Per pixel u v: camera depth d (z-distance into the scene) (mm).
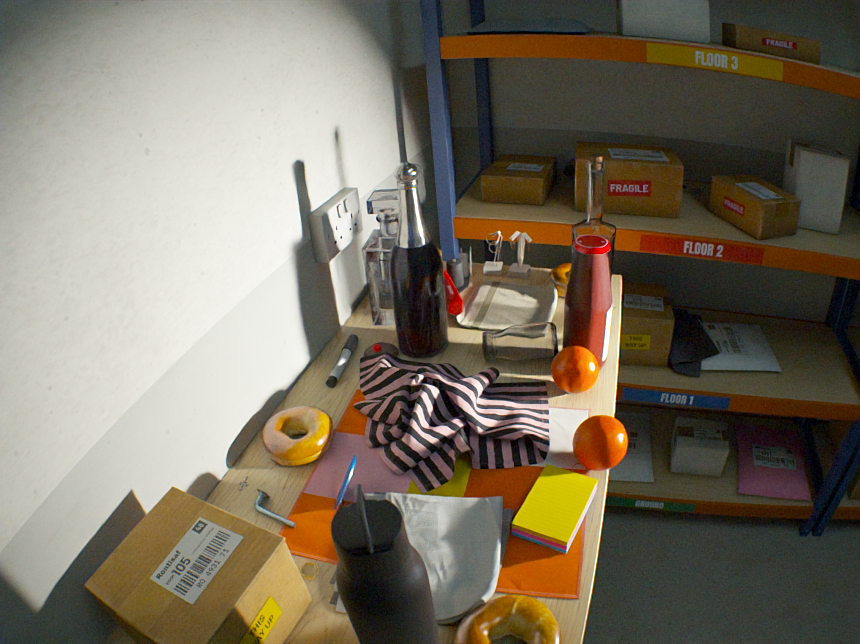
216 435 721
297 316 910
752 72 887
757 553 1434
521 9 1366
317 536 641
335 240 950
